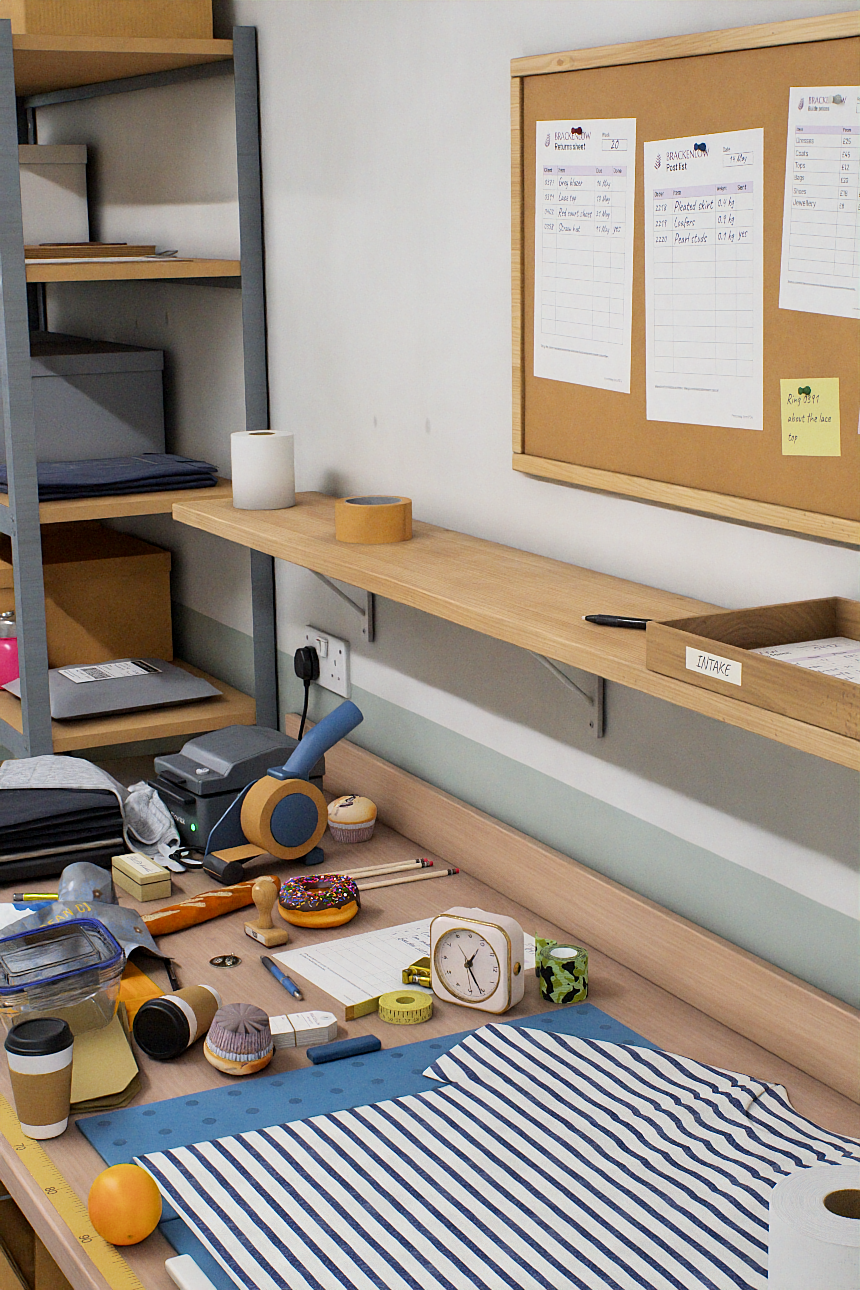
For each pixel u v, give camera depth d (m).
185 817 2.789
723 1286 1.640
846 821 1.982
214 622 3.475
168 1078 2.064
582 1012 2.204
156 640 3.584
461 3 2.471
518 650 2.530
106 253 3.401
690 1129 1.913
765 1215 1.750
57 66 3.209
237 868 2.646
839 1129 1.931
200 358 3.390
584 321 2.282
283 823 2.675
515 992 2.209
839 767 1.982
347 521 2.547
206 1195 1.797
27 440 2.973
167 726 3.170
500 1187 1.806
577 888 2.423
